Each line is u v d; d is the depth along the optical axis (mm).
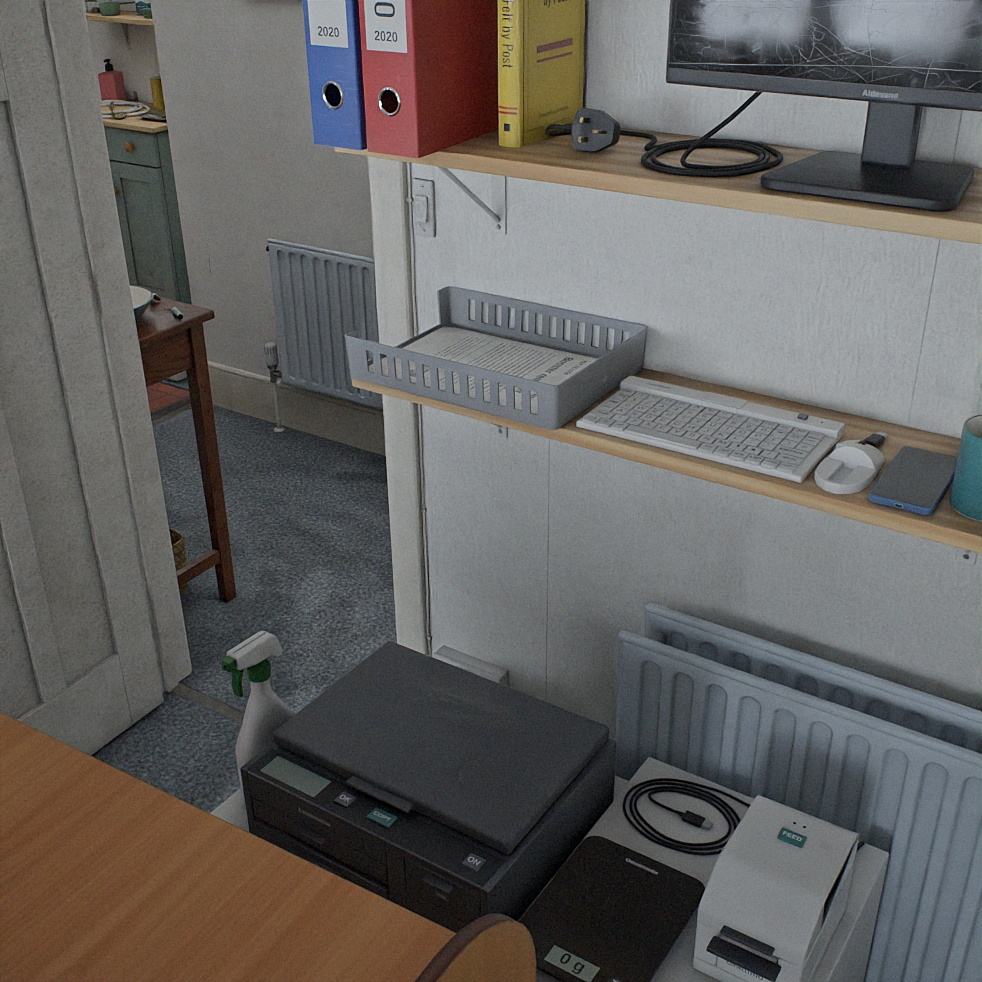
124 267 2421
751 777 1673
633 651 1691
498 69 1422
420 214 1778
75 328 2304
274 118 3656
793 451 1416
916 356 1461
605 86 1544
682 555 1782
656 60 1492
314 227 3747
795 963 1268
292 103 3592
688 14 1287
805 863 1323
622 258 1633
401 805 1486
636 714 1738
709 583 1776
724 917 1301
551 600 1970
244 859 975
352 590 3232
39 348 2255
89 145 2275
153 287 5053
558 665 2023
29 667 2423
